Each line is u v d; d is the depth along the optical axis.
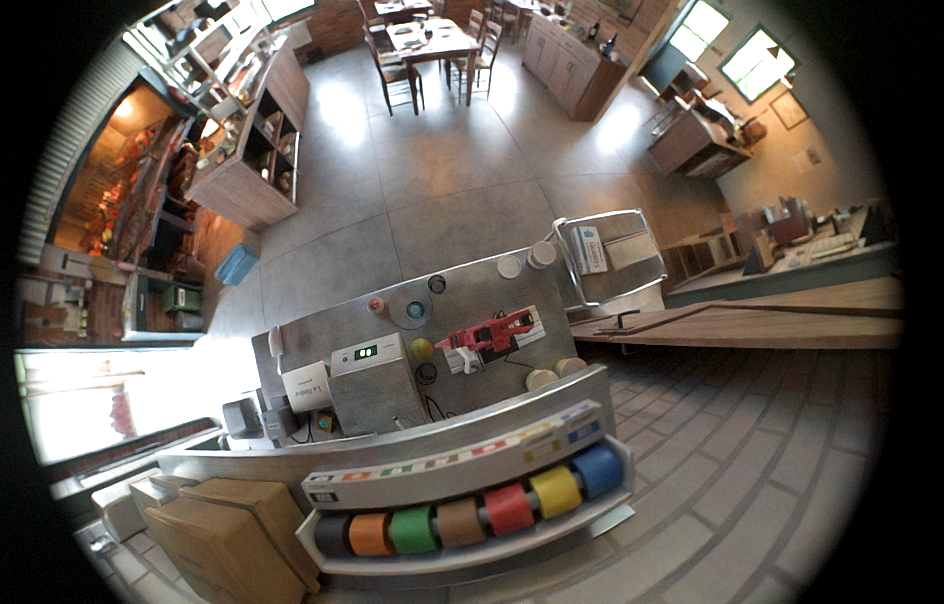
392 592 0.158
